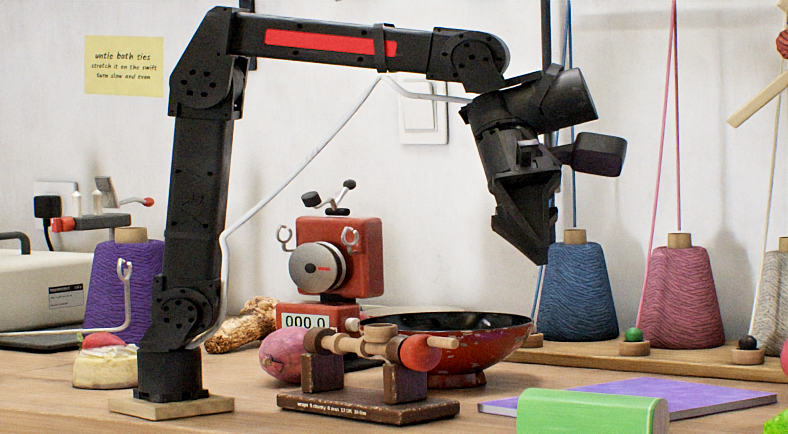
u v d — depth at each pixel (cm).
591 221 255.6
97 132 303.4
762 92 183.1
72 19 304.2
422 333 214.5
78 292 273.2
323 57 200.9
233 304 291.2
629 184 251.9
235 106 207.0
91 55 302.5
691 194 247.1
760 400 205.5
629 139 251.3
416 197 270.8
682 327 235.4
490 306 265.7
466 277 267.4
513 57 259.9
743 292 244.3
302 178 281.7
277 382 227.0
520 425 181.5
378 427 197.1
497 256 264.3
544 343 243.2
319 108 278.8
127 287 229.7
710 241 246.2
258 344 259.1
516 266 262.7
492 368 234.4
